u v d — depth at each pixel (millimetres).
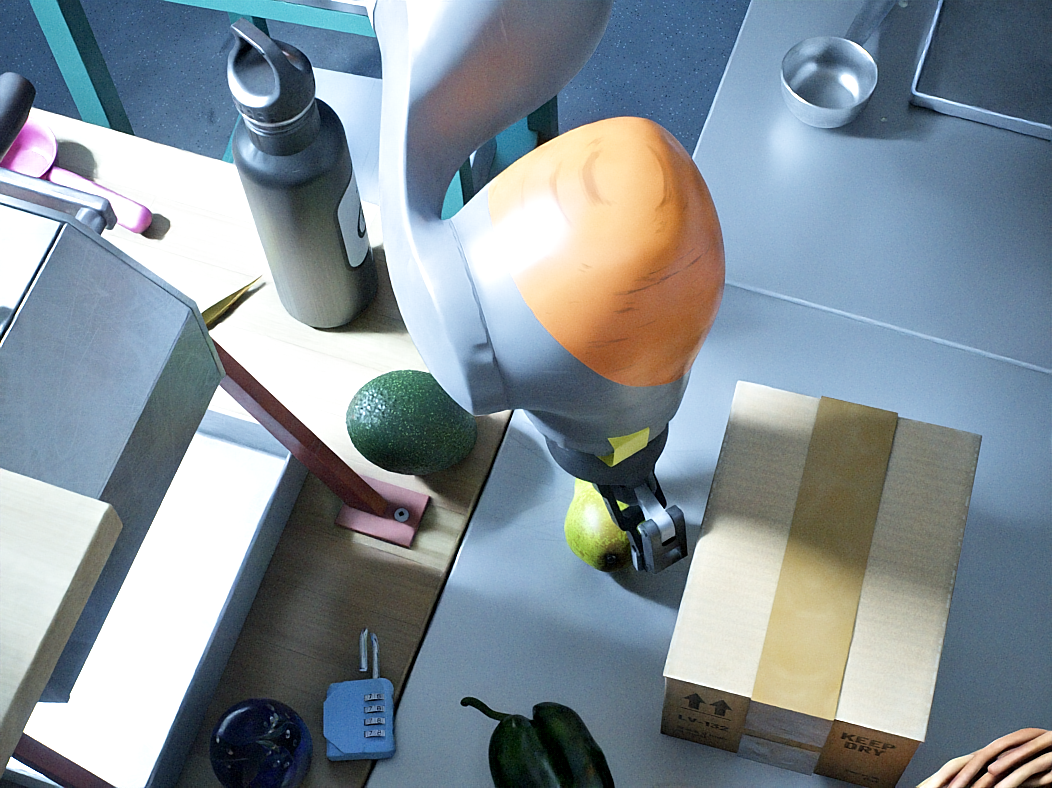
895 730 999
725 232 1288
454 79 911
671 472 1207
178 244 1307
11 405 873
